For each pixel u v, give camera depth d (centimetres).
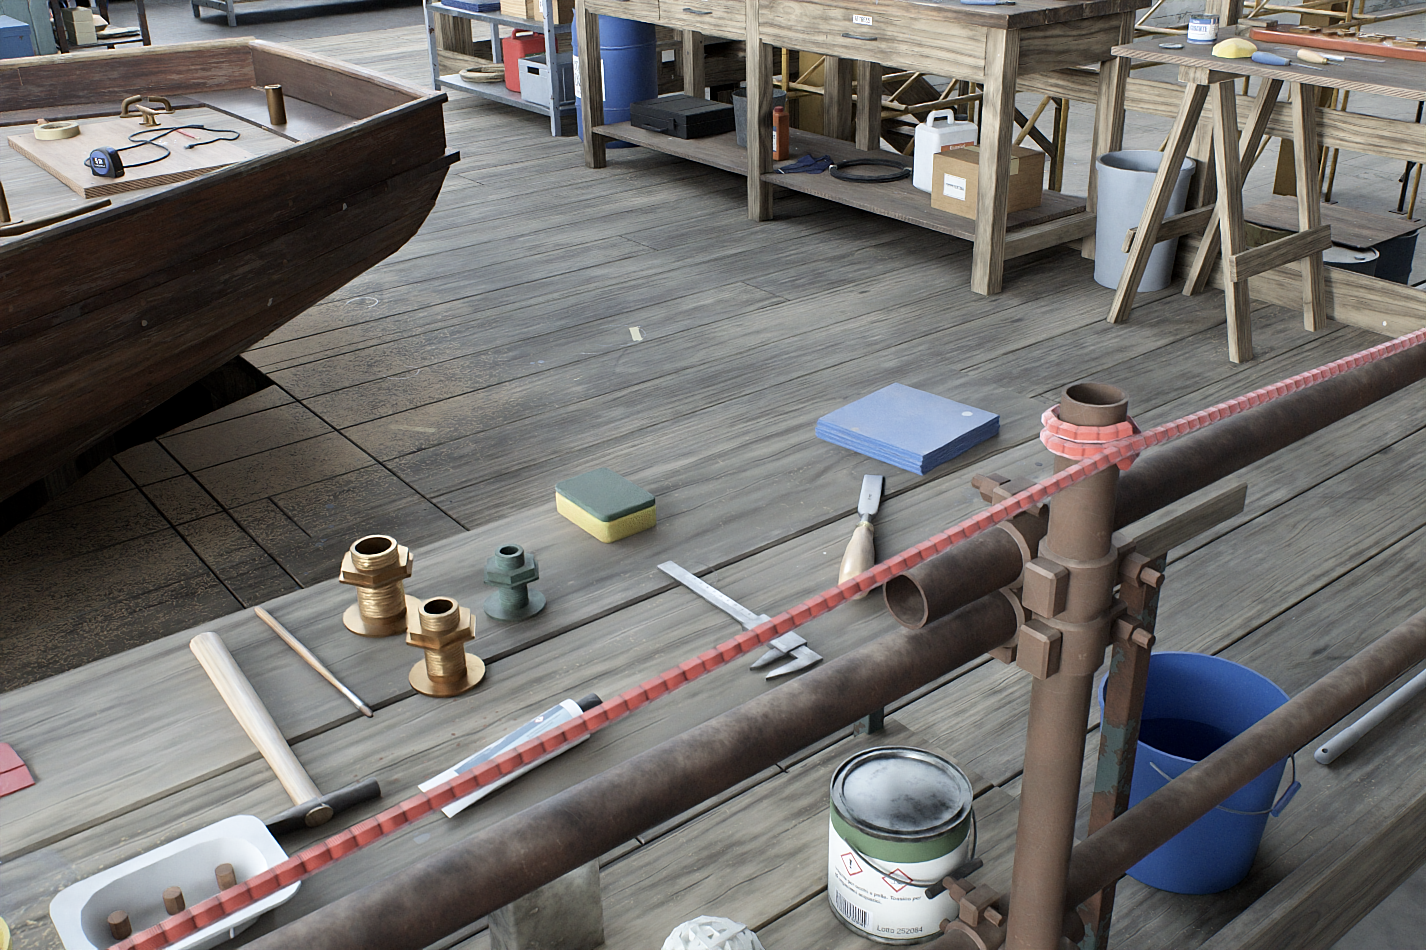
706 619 120.8
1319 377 111.2
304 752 104.9
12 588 277.8
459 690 110.9
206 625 121.6
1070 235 444.4
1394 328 387.7
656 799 89.4
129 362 261.8
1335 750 218.4
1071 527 101.3
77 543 294.5
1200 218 406.6
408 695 111.9
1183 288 431.0
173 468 327.5
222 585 277.3
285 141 351.2
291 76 392.4
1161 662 204.6
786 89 879.6
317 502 309.6
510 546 121.3
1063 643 105.1
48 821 98.1
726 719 94.8
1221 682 203.2
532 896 141.7
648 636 118.6
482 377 375.5
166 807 99.3
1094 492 99.7
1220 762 147.7
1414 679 234.3
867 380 367.8
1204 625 256.4
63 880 92.6
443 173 329.6
